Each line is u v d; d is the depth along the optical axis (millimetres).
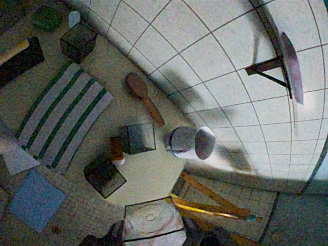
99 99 328
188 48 280
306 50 106
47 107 257
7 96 198
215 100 374
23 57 221
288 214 446
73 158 300
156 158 440
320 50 79
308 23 69
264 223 555
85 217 872
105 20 310
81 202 888
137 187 390
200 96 399
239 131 420
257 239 496
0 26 265
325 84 105
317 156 215
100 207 971
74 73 291
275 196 637
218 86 325
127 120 398
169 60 344
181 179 1510
